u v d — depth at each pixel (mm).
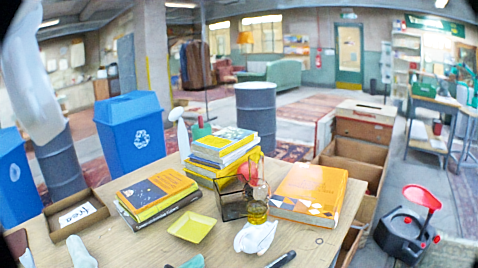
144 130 1790
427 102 1911
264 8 7321
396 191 1737
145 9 2884
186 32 9159
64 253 373
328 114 2083
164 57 3389
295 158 2511
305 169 686
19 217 1132
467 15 3297
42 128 127
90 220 483
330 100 5250
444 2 3115
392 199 1644
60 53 5324
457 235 1041
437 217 1294
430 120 3653
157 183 591
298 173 667
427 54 4620
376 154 1753
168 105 3650
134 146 1736
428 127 2676
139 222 481
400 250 1046
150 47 3144
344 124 1909
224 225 521
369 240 1279
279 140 3025
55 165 1558
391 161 2267
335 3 5839
